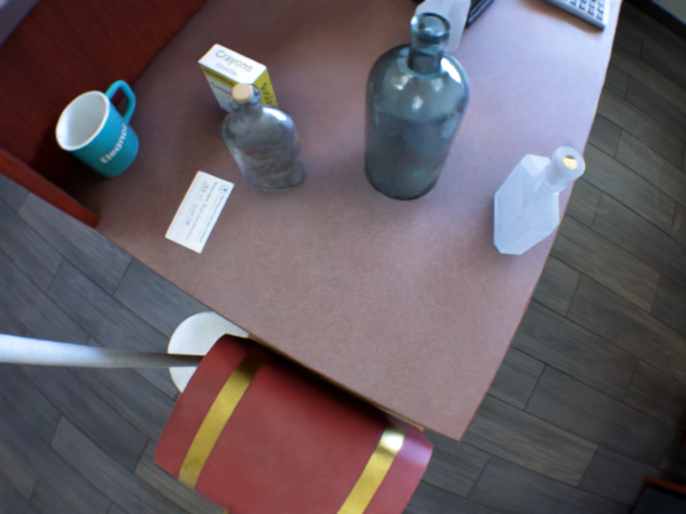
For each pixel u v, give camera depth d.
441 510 1.059
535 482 1.074
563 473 1.077
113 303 1.204
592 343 1.178
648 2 1.478
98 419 1.109
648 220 1.279
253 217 0.486
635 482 1.054
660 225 1.275
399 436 0.565
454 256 0.475
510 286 0.467
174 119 0.520
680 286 1.220
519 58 0.547
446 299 0.463
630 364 1.158
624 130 1.370
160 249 0.476
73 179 0.500
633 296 1.213
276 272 0.470
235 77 0.419
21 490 1.015
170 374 1.154
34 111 0.391
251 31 0.557
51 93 0.404
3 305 1.191
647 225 1.275
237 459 0.528
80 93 0.452
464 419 0.431
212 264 0.472
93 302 1.203
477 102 0.526
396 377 0.443
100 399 1.126
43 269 1.228
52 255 1.240
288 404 0.561
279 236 0.480
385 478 0.528
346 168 0.501
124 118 0.494
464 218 0.486
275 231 0.482
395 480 0.528
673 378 1.140
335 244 0.478
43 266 1.230
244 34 0.555
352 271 0.471
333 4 0.569
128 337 1.178
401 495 0.519
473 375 0.443
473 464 1.094
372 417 0.586
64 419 1.101
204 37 0.556
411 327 0.456
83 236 1.258
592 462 1.082
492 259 0.475
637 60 1.463
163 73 0.540
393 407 0.435
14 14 0.225
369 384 0.441
